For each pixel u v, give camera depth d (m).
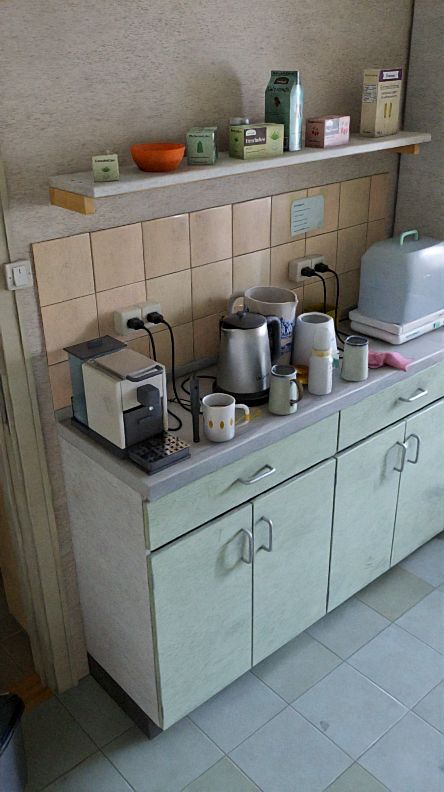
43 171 1.615
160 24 1.686
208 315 2.088
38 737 2.058
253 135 1.785
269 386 1.933
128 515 1.704
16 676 2.255
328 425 1.990
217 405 1.779
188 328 2.052
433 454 2.463
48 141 1.600
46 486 1.890
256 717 2.108
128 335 1.918
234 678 2.098
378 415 2.145
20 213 1.612
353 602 2.526
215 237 2.006
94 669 2.212
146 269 1.886
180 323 2.025
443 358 2.252
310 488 2.034
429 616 2.461
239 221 2.046
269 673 2.251
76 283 1.760
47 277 1.702
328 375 1.940
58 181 1.591
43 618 2.058
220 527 1.822
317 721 2.092
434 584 2.602
